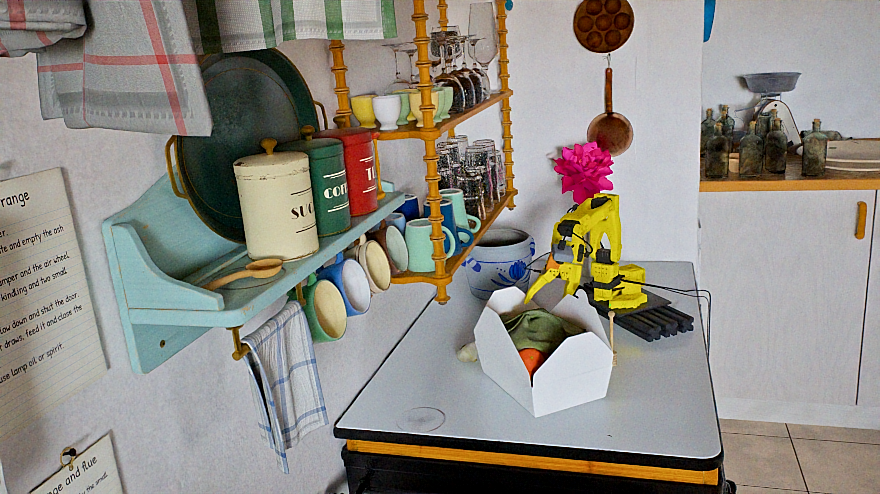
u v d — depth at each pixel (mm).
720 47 2718
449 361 1458
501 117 1963
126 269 730
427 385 1366
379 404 1310
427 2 1773
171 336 813
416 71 1692
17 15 317
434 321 1665
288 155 852
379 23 500
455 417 1246
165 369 826
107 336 738
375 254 1177
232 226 920
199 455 889
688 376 1324
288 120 1067
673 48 1796
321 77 1207
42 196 649
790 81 2473
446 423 1229
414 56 1678
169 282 722
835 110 2676
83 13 336
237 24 530
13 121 629
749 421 2589
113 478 737
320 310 1018
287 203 838
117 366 751
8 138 625
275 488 1070
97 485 716
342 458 1280
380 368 1451
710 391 1267
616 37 1815
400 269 1240
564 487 1176
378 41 1455
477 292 1775
